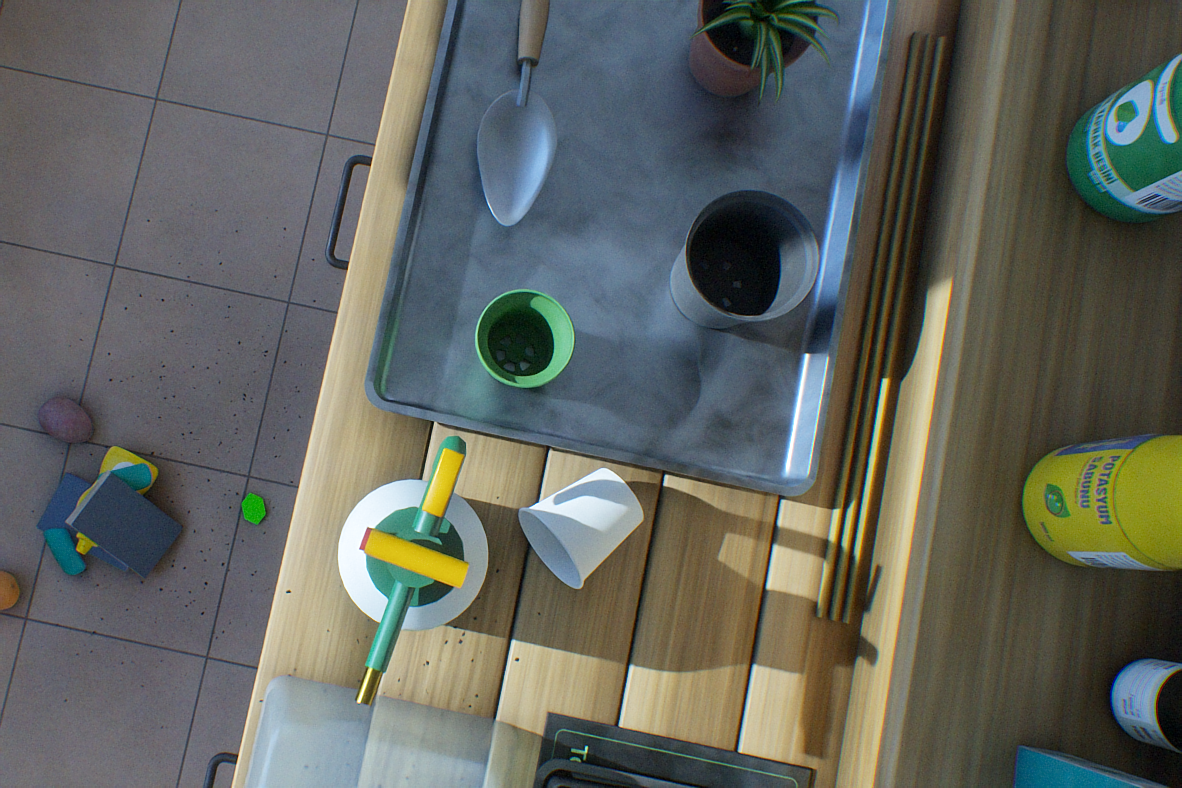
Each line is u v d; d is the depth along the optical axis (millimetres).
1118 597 608
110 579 1852
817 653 987
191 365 1896
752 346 1015
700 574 993
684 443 1004
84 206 1926
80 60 1957
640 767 969
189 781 1816
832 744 978
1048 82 642
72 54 1958
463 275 1019
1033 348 623
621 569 993
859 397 1006
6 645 1837
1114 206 616
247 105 1952
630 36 1048
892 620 930
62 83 1951
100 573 1853
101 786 1813
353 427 1004
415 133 1037
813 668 985
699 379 1011
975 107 980
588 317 1016
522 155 1028
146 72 1956
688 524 998
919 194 1029
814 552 997
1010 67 642
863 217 1034
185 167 1937
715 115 1041
